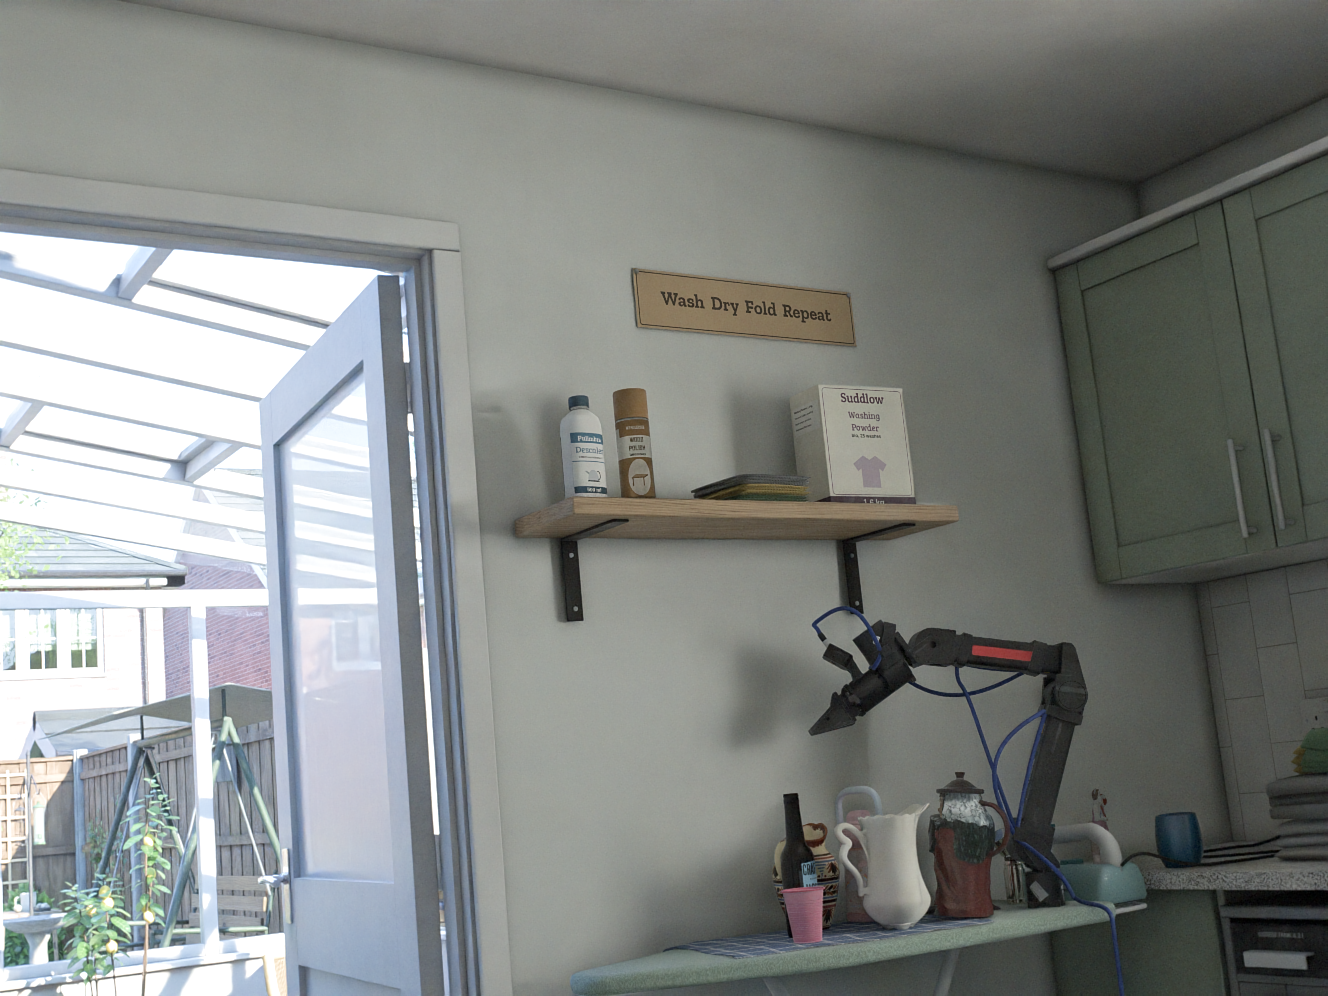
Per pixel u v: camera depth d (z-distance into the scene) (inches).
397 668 102.10
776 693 111.49
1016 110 124.60
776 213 120.33
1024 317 132.55
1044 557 128.19
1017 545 126.84
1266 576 130.94
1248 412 118.08
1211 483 121.08
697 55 110.27
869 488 112.18
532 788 100.08
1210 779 133.45
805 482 107.92
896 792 115.40
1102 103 124.69
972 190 132.28
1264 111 129.11
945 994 105.18
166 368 183.49
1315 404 113.51
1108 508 129.41
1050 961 120.02
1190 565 122.88
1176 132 132.00
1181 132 132.10
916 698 118.15
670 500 99.94
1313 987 100.88
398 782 101.89
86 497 241.59
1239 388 118.80
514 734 100.16
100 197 92.31
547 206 109.43
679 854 104.77
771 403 116.42
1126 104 125.29
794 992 107.37
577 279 109.54
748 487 104.22
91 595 262.48
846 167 125.15
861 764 114.22
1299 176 114.69
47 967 247.59
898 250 126.35
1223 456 120.19
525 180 108.89
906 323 125.22
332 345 115.84
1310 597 127.37
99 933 235.97
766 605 112.55
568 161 111.11
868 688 106.79
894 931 98.29
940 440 124.66
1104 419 130.26
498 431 103.88
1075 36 112.46
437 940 99.11
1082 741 126.37
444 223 104.20
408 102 105.21
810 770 111.73
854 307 122.63
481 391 103.80
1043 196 136.85
